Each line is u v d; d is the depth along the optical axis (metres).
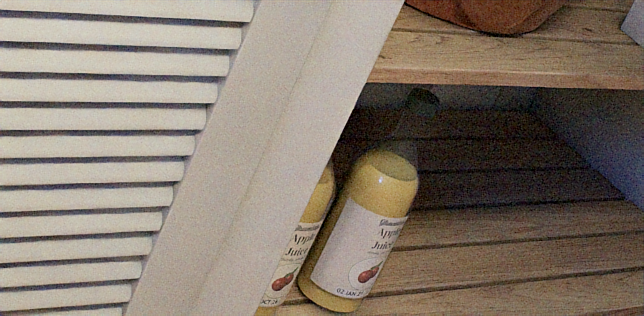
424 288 1.953
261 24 1.363
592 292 2.108
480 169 2.293
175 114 1.377
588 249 2.209
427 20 1.692
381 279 1.927
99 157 1.363
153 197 1.418
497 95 2.496
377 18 1.469
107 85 1.314
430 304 1.922
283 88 1.425
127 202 1.401
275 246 1.580
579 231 2.246
